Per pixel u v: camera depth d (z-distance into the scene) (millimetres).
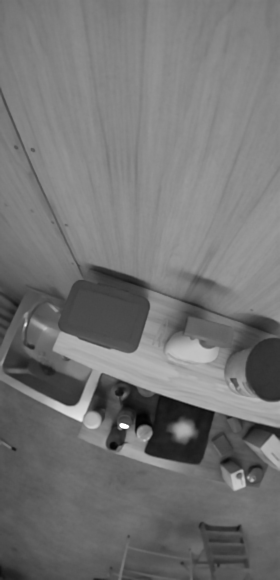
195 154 223
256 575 1195
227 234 325
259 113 151
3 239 694
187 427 962
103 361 574
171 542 1433
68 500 1577
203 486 1627
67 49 139
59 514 1522
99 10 99
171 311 614
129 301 517
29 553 1330
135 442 992
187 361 492
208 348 375
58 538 1426
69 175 324
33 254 724
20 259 832
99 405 1048
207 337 326
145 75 154
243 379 445
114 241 470
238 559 1054
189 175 255
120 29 115
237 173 224
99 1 90
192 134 201
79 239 516
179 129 201
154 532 1476
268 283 393
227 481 846
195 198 286
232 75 129
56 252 637
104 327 497
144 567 1326
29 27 115
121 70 154
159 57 134
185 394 548
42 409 1846
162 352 581
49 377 1375
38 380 1316
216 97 154
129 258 517
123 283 638
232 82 135
